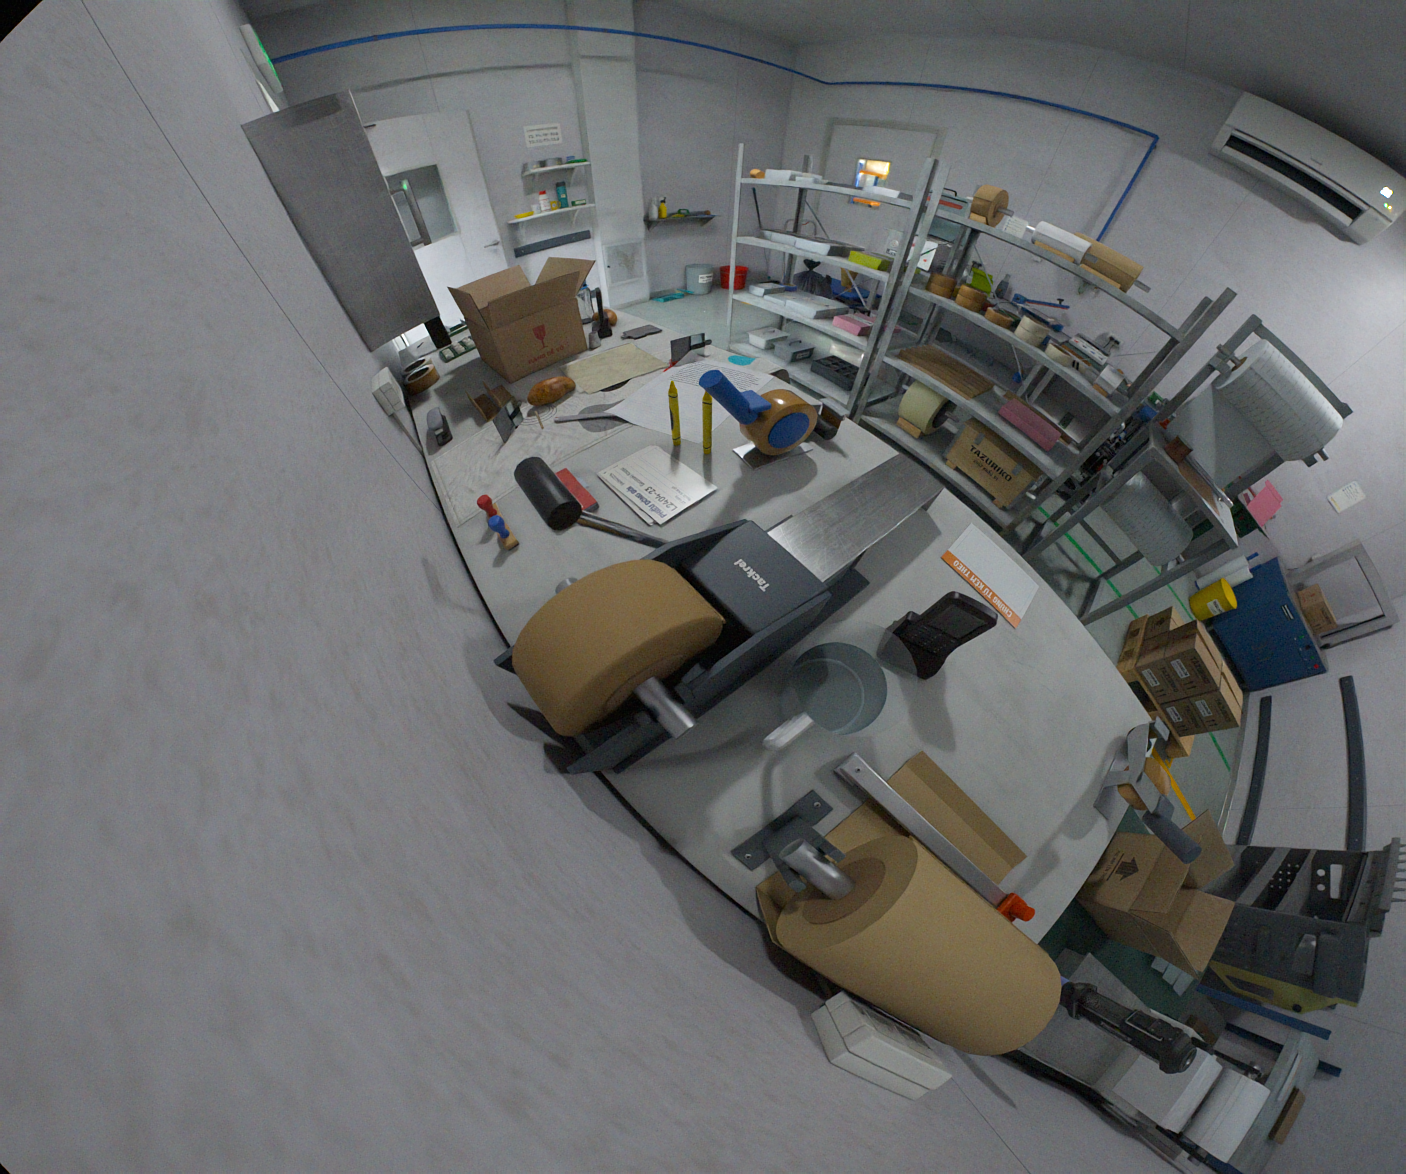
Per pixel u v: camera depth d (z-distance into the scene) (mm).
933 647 421
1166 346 588
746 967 200
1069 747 413
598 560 498
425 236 374
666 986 122
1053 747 414
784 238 1153
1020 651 477
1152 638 1183
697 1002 121
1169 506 826
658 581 280
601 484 555
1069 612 513
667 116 946
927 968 143
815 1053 111
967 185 1099
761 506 550
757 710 429
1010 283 1583
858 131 1080
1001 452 1302
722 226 2218
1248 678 1206
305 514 135
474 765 185
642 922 178
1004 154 737
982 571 529
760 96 923
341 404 244
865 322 1394
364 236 243
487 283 593
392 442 415
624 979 109
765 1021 131
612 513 532
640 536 340
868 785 376
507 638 444
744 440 611
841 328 1433
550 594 474
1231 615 1269
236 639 60
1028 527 1637
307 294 178
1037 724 429
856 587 494
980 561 537
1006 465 1324
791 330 2359
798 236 1130
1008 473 1342
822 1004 194
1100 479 1087
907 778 397
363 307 371
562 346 701
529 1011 58
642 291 2462
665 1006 104
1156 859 286
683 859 370
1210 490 665
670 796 381
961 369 1340
